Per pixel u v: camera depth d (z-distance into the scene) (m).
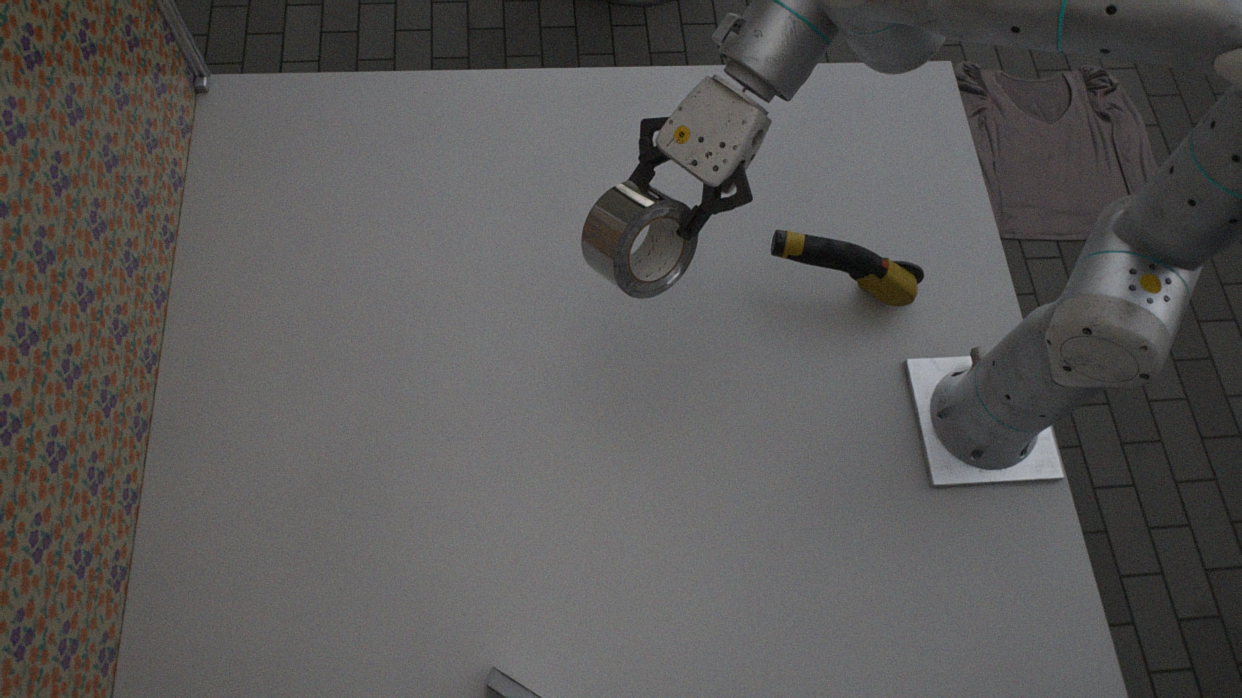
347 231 1.449
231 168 1.484
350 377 1.349
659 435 1.340
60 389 1.064
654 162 1.083
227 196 1.462
